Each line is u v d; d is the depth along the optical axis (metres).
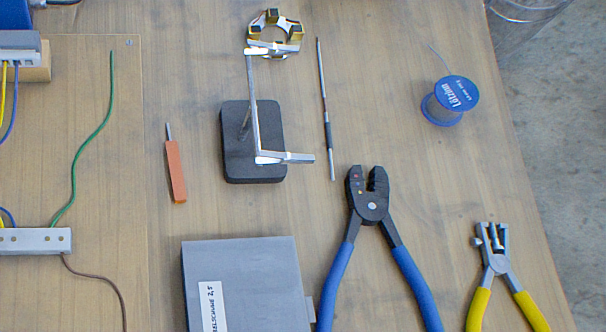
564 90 1.641
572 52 1.683
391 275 0.476
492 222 0.490
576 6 1.732
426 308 0.455
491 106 0.537
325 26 0.564
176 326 0.456
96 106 0.504
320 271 0.476
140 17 0.562
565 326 0.465
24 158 0.484
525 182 0.510
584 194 1.531
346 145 0.518
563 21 1.718
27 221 0.464
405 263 0.467
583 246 1.480
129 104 0.506
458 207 0.500
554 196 1.528
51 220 0.465
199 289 0.441
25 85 0.509
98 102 0.506
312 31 0.562
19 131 0.493
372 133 0.523
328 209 0.496
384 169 0.511
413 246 0.486
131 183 0.479
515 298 0.468
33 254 0.453
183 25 0.560
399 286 0.473
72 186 0.476
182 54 0.548
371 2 0.576
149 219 0.488
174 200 0.490
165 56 0.547
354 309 0.465
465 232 0.492
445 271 0.479
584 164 1.562
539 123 1.605
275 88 0.537
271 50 0.466
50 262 0.453
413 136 0.523
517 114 1.615
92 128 0.496
